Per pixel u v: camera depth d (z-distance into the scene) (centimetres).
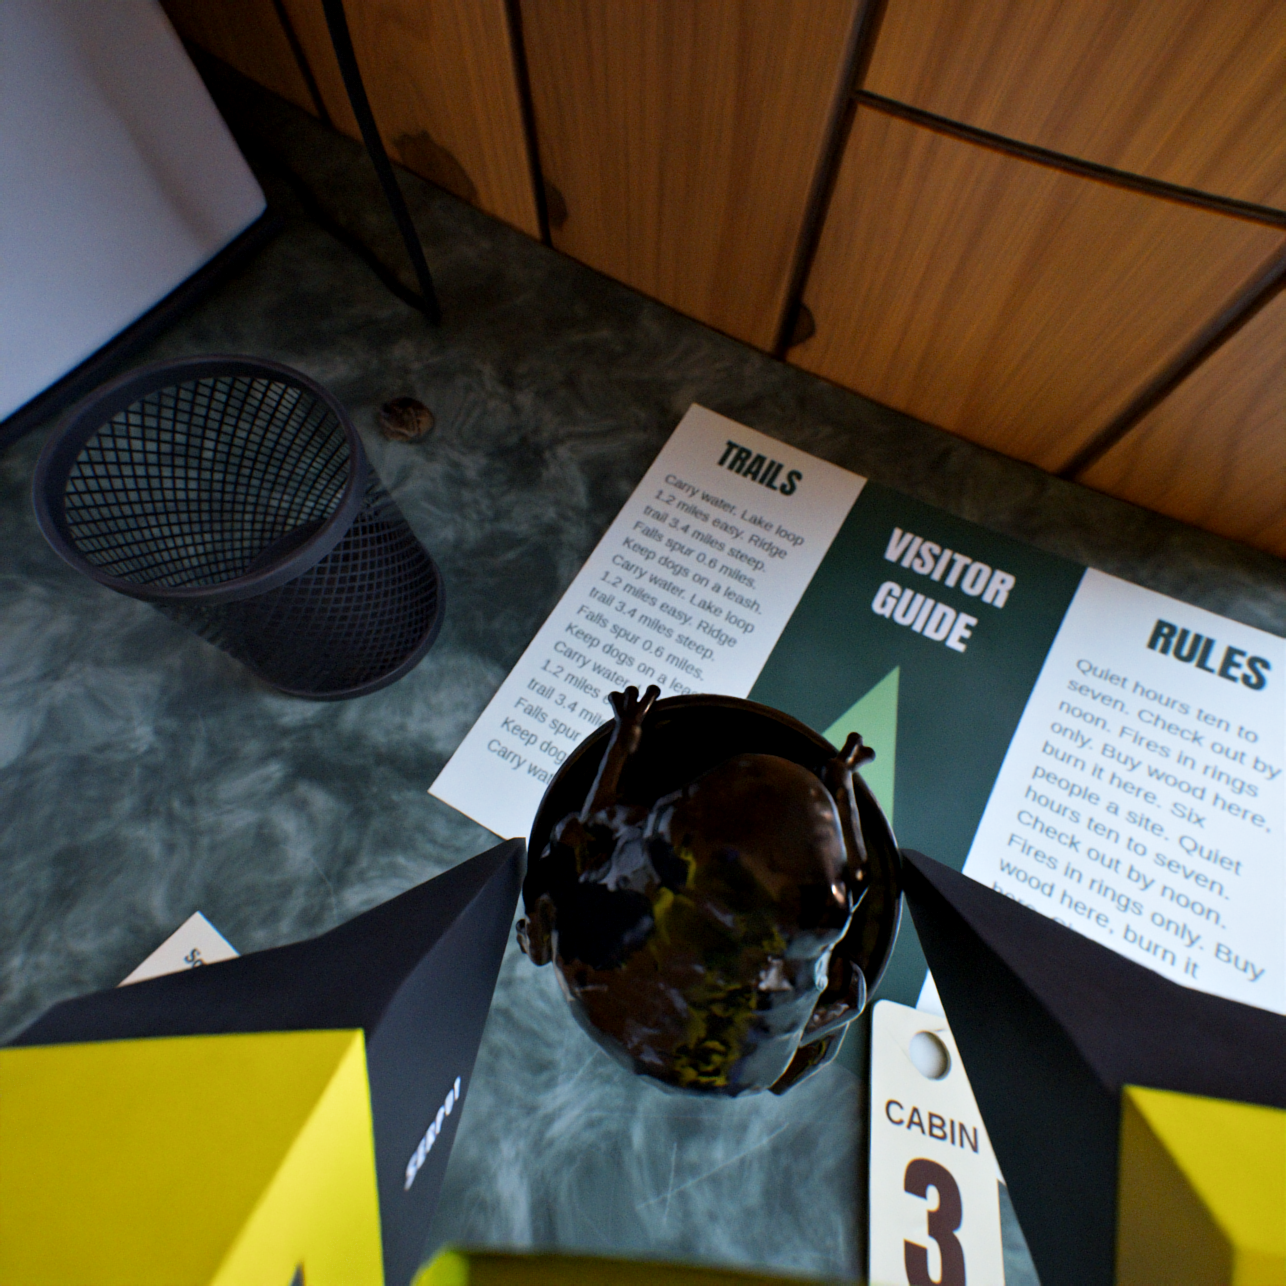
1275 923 25.6
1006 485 32.2
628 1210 22.6
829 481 32.4
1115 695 28.5
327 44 37.0
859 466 32.8
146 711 28.5
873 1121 23.1
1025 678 28.7
